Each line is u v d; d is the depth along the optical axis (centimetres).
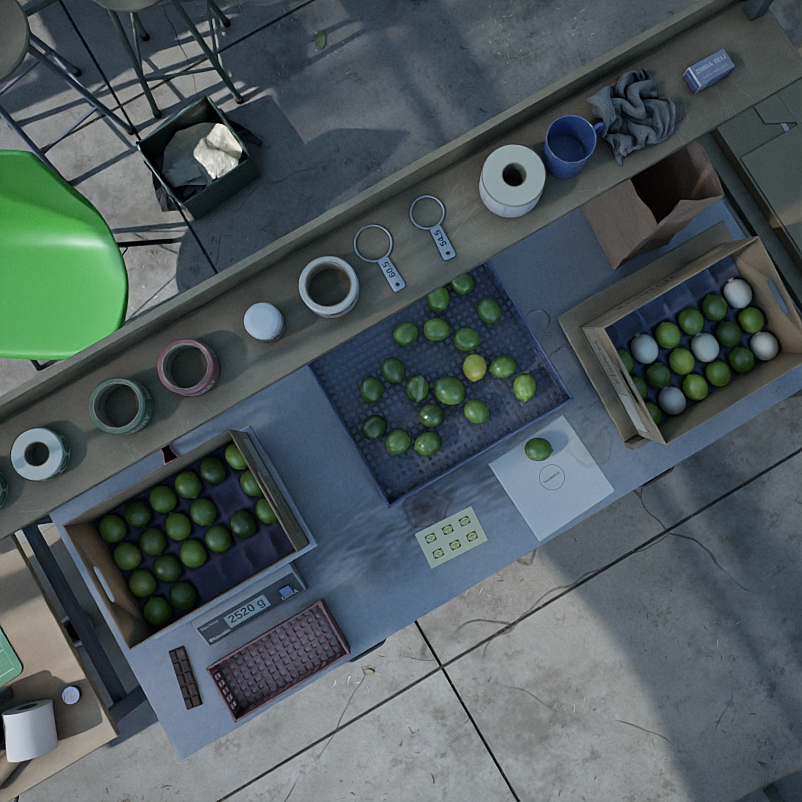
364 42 282.6
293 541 161.1
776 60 139.6
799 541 265.1
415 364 188.2
